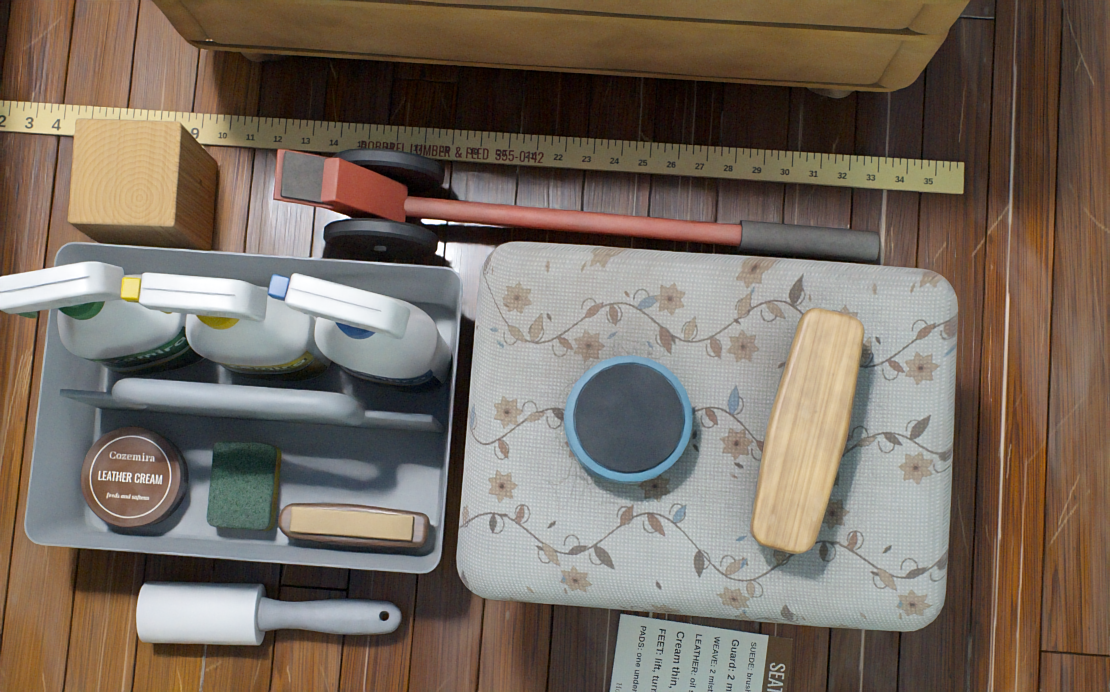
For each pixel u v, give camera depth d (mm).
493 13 1148
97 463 1300
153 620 1268
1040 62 1357
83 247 1255
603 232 1311
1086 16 1361
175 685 1312
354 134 1361
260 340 1168
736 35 1157
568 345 1100
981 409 1321
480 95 1368
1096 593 1299
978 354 1327
